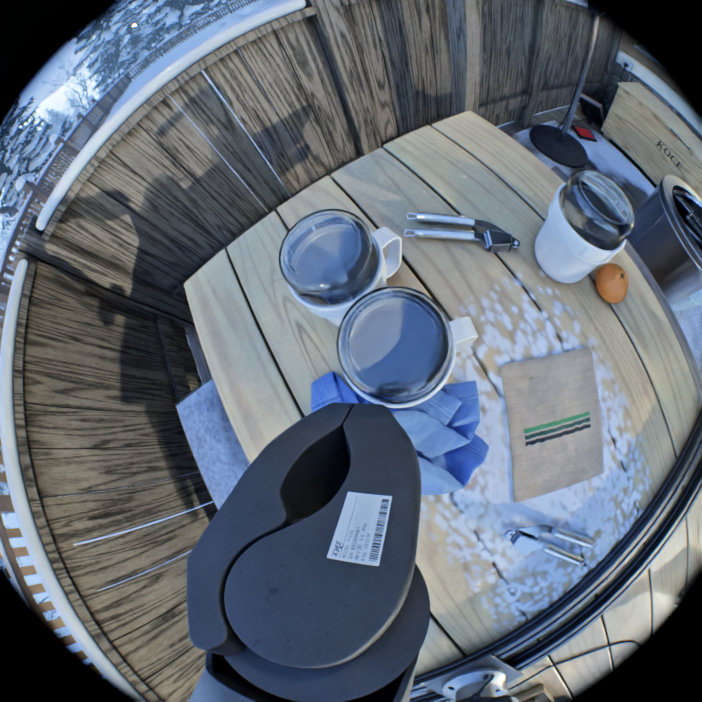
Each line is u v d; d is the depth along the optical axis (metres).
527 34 0.533
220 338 0.436
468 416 0.309
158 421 0.848
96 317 0.763
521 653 0.195
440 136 0.421
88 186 0.496
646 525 0.184
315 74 0.615
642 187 0.915
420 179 0.420
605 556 0.215
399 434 0.107
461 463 0.304
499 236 0.336
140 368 0.893
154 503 0.621
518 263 0.346
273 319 0.417
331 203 0.438
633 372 0.269
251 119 0.672
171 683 0.180
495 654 0.195
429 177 0.407
